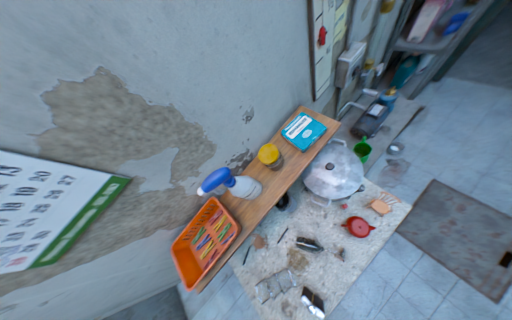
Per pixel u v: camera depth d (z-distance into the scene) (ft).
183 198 1.554
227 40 0.997
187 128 1.152
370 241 2.216
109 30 0.651
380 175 4.765
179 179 1.378
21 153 0.674
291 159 1.830
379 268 3.982
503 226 3.472
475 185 3.890
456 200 3.919
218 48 0.987
